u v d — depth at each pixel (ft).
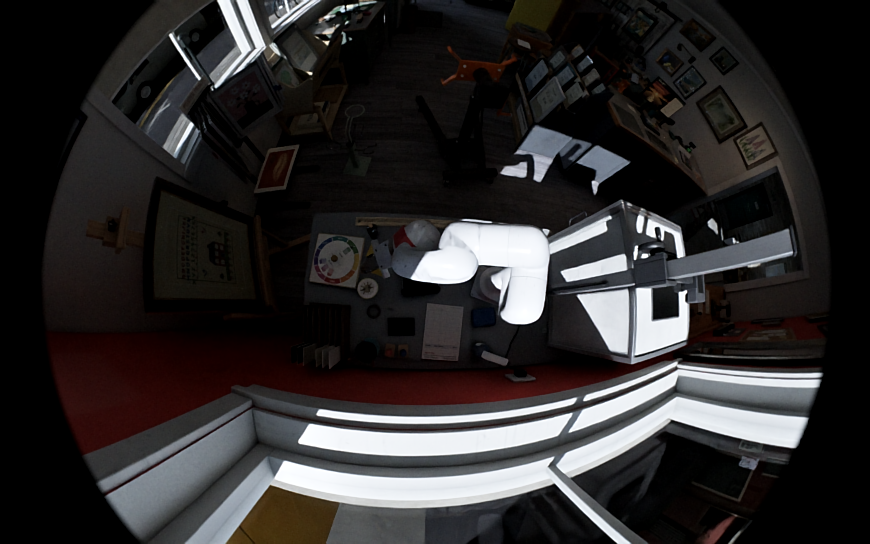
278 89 2.867
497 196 6.060
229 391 1.197
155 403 0.528
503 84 3.251
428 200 5.789
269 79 2.569
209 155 2.652
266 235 4.015
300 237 5.258
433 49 6.812
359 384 2.052
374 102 6.036
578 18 5.580
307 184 5.442
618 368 2.246
